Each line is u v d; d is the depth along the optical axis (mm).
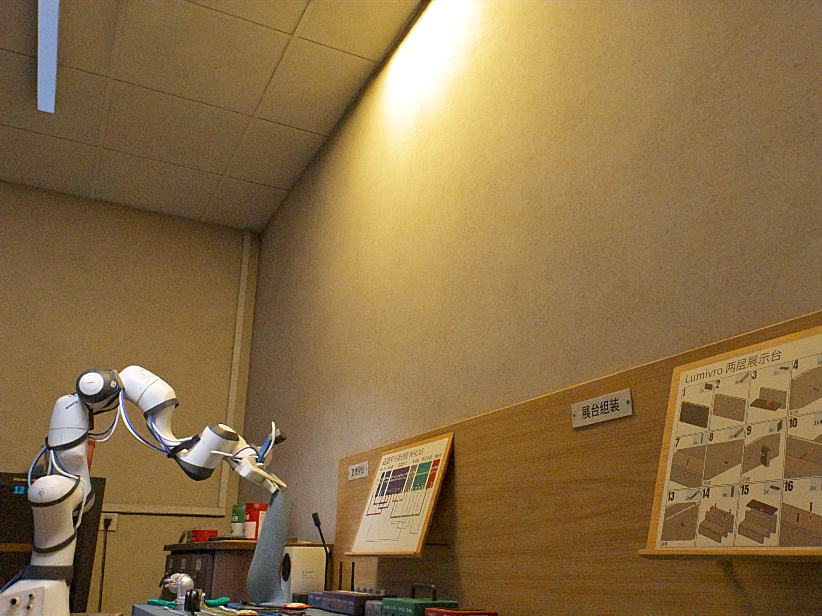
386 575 2126
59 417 2221
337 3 2620
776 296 1109
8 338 3707
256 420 3854
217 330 4186
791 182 1117
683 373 1219
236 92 3127
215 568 2368
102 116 3310
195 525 3841
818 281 1051
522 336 1710
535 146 1787
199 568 2477
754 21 1232
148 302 4060
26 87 3124
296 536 2970
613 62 1559
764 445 1008
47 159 3684
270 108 3233
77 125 3389
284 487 2324
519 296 1748
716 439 1089
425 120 2428
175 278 4165
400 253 2447
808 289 1063
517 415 1647
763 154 1172
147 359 3972
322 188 3405
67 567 2115
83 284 3937
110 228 4085
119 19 2714
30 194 3951
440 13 2452
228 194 4003
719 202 1237
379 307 2542
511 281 1791
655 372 1284
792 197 1111
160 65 2966
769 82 1184
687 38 1369
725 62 1275
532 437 1583
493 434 1725
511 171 1872
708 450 1093
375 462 2322
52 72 2945
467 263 2010
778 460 977
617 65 1546
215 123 3352
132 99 3189
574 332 1536
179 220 4272
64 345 3811
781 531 925
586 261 1537
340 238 3050
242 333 4245
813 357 1003
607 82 1567
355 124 3102
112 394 2248
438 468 1878
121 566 3640
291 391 3353
